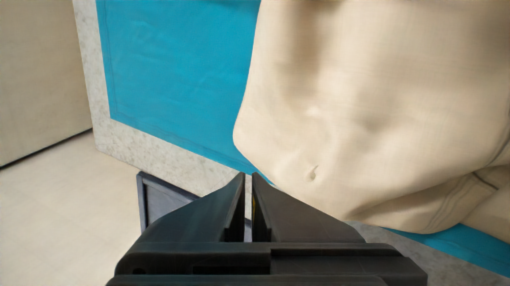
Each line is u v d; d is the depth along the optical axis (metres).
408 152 0.159
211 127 0.255
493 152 0.144
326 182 0.171
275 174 0.216
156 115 0.279
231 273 0.069
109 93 0.295
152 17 0.238
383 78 0.156
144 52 0.255
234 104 0.236
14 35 1.196
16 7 1.172
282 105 0.195
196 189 0.296
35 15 1.237
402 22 0.147
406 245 0.220
